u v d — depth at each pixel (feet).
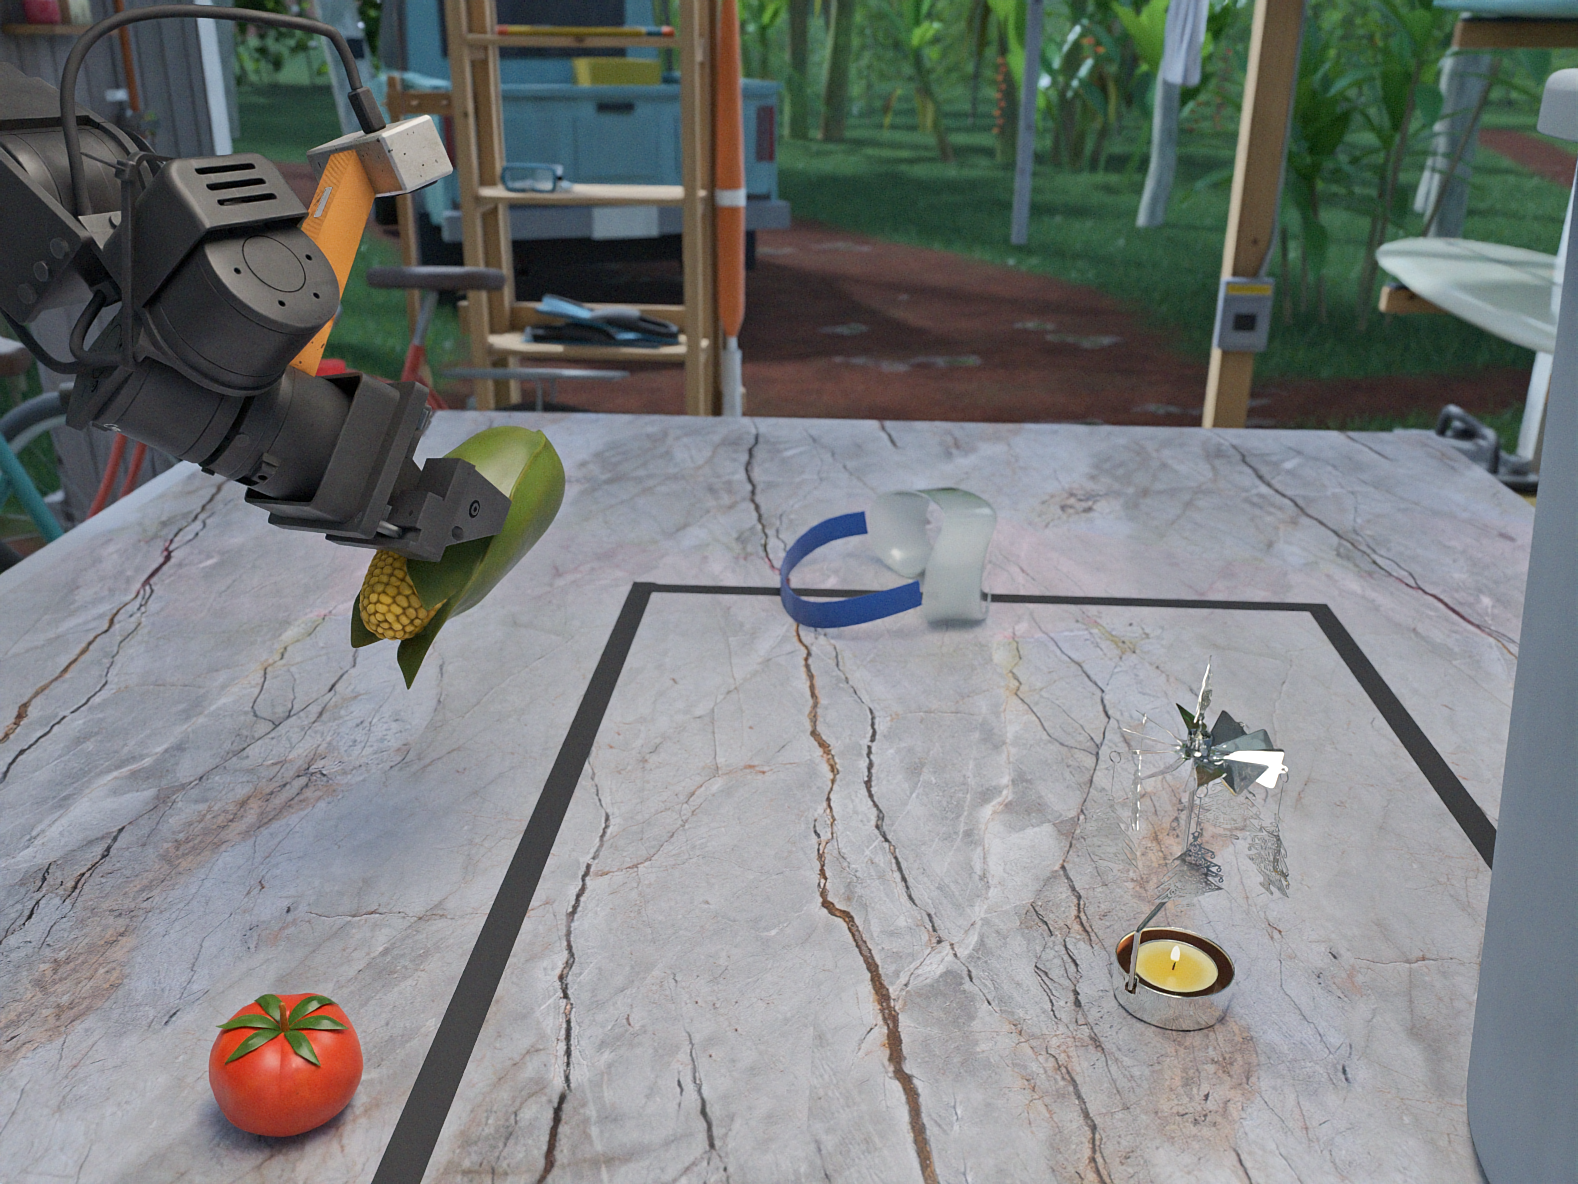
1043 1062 1.927
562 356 12.273
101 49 10.608
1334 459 4.678
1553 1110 1.518
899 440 4.853
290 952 2.142
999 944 2.176
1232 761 1.859
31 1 9.423
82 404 1.843
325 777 2.643
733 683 3.037
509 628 3.306
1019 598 3.504
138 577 3.591
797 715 2.898
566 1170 1.738
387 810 2.533
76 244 1.745
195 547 3.801
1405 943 2.187
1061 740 2.805
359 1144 1.776
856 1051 1.945
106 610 3.387
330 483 1.916
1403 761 2.735
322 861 2.377
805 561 3.739
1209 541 3.912
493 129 12.302
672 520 4.042
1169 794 2.609
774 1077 1.895
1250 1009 2.036
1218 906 2.275
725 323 12.704
